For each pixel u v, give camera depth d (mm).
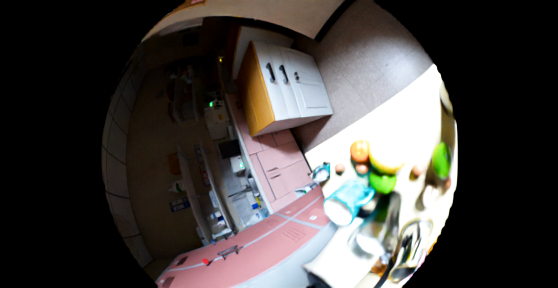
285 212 756
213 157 1648
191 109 1462
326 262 165
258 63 693
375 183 171
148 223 816
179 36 1243
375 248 118
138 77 953
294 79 860
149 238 713
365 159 195
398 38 247
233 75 1322
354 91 847
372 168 211
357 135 225
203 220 1178
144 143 1144
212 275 247
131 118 1025
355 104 887
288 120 878
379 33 372
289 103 818
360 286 184
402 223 148
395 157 119
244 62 861
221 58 1718
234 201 1548
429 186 87
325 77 1035
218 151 1672
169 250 832
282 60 808
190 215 1215
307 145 1619
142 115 1196
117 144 587
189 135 1580
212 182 1283
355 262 139
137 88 1065
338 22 590
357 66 720
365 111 830
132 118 1042
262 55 711
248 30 804
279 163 1418
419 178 117
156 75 1490
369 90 729
